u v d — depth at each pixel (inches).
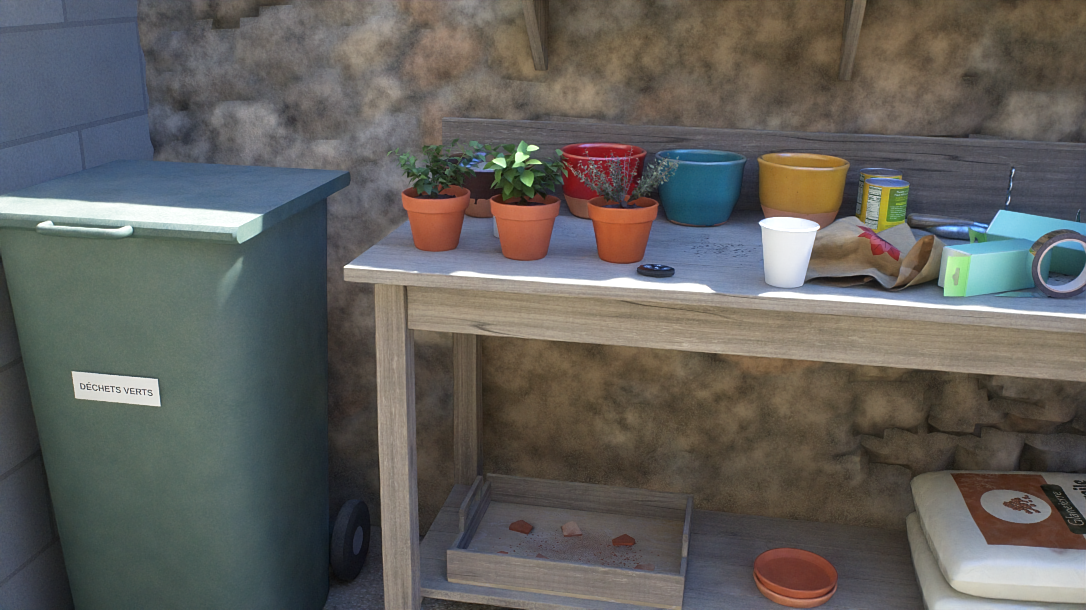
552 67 85.65
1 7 74.23
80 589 78.26
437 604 90.76
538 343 92.94
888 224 73.98
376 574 95.07
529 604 76.06
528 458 96.54
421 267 66.83
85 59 84.04
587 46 84.49
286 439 77.26
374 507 101.91
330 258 94.20
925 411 88.58
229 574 75.22
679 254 70.65
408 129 89.40
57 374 71.60
